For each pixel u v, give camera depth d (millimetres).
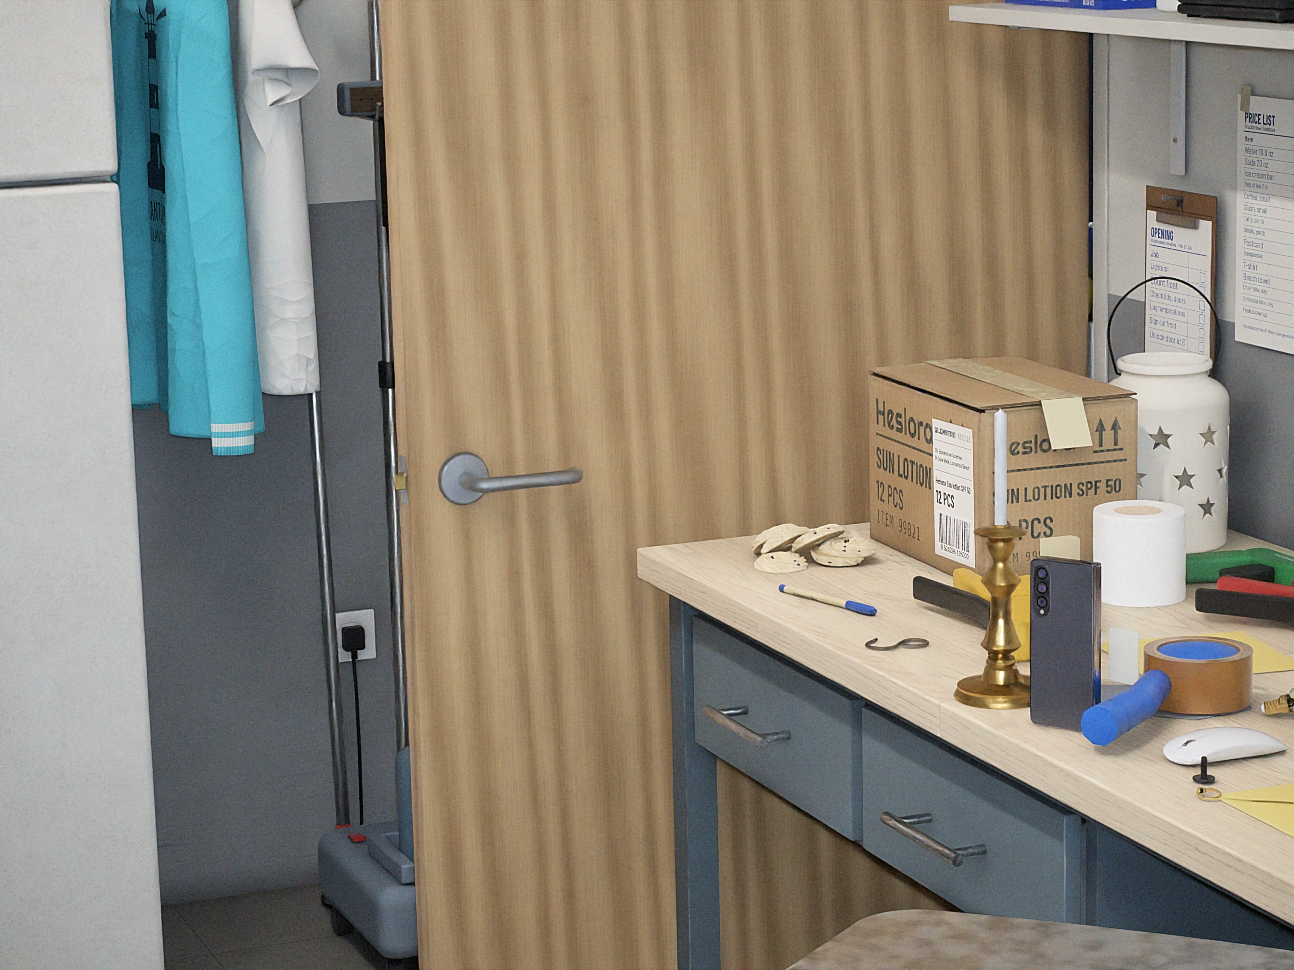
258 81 4415
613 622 3718
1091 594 2777
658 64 3615
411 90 3514
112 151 4253
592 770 3742
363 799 5279
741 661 3425
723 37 3638
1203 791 2612
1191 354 3553
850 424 3785
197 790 5164
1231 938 2843
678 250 3665
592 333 3644
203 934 5033
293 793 5229
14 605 4310
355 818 5279
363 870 4811
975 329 3824
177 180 4427
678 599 3578
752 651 3394
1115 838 2776
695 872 3637
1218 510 3508
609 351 3655
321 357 5116
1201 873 2513
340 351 5126
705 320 3692
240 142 4472
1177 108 3630
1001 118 3786
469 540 3634
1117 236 3805
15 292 4235
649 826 3782
